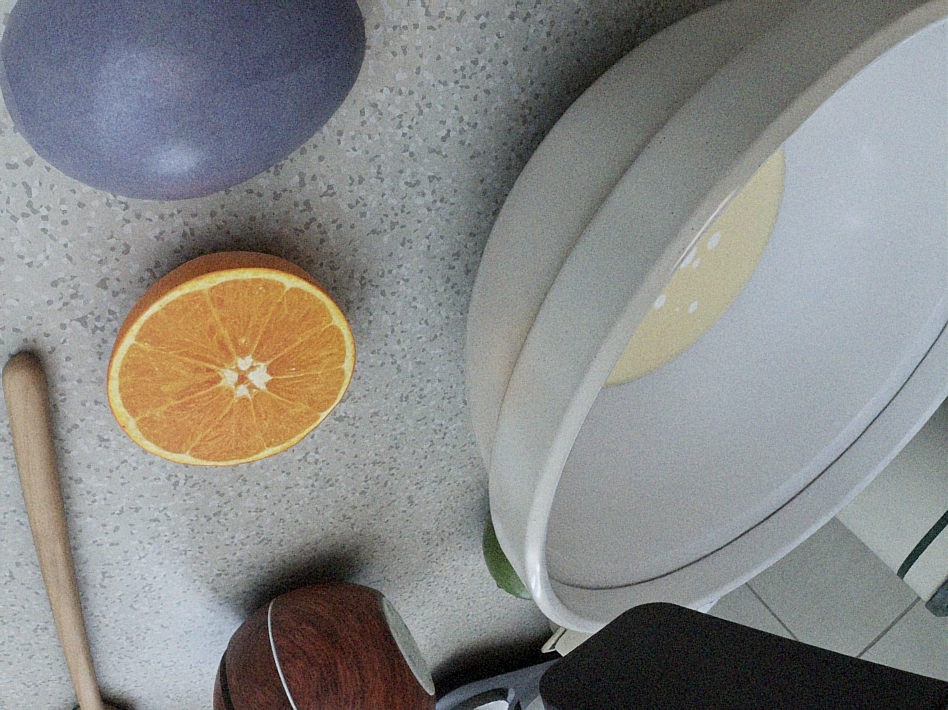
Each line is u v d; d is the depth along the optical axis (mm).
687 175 104
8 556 208
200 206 173
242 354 173
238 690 237
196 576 261
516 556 151
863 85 202
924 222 232
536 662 497
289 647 243
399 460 279
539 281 135
